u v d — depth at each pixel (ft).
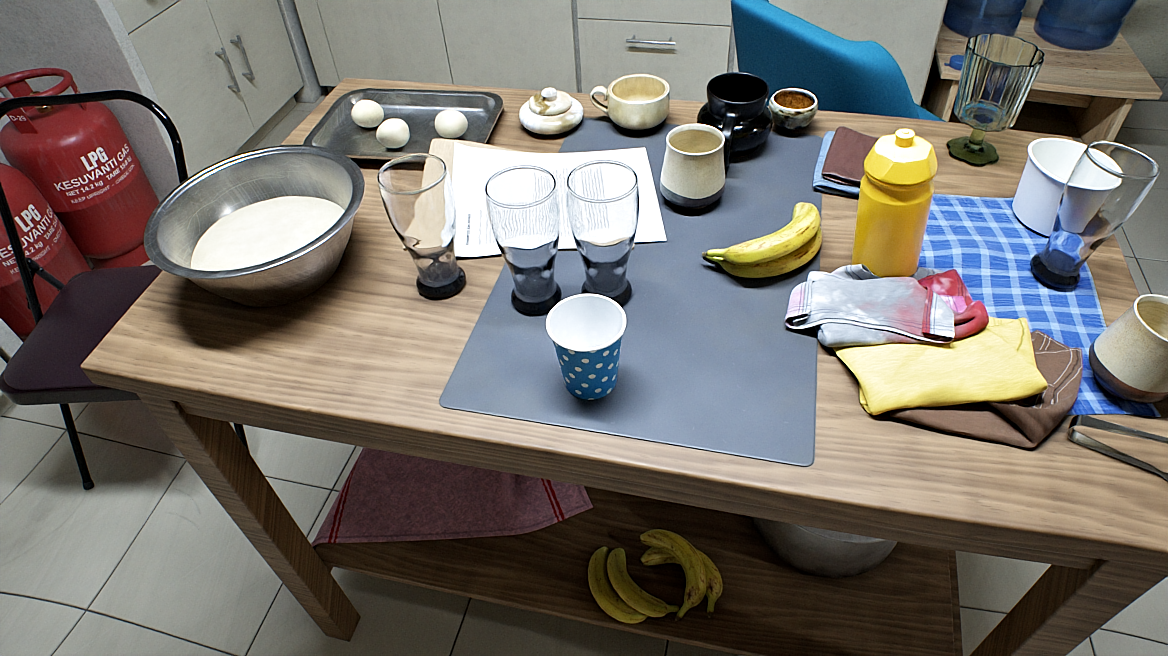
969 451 2.223
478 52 8.695
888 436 2.279
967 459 2.203
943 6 7.095
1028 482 2.132
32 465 5.728
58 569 5.060
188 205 2.891
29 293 4.993
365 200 3.317
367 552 4.232
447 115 3.554
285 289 2.695
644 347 2.588
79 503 5.451
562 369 2.376
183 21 7.286
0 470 5.710
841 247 2.926
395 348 2.650
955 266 2.801
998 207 3.058
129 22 6.625
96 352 2.713
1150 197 7.520
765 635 3.789
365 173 3.475
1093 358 2.318
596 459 2.277
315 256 2.656
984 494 2.115
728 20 7.745
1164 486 2.091
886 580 3.960
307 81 9.545
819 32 3.737
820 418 2.340
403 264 2.984
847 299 2.622
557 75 8.674
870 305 2.596
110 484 5.569
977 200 3.097
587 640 4.594
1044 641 2.631
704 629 3.829
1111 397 2.326
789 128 3.470
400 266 2.976
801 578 3.998
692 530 4.233
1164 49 8.528
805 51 3.801
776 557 4.092
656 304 2.740
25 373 4.577
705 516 4.292
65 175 6.468
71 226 6.853
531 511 4.362
